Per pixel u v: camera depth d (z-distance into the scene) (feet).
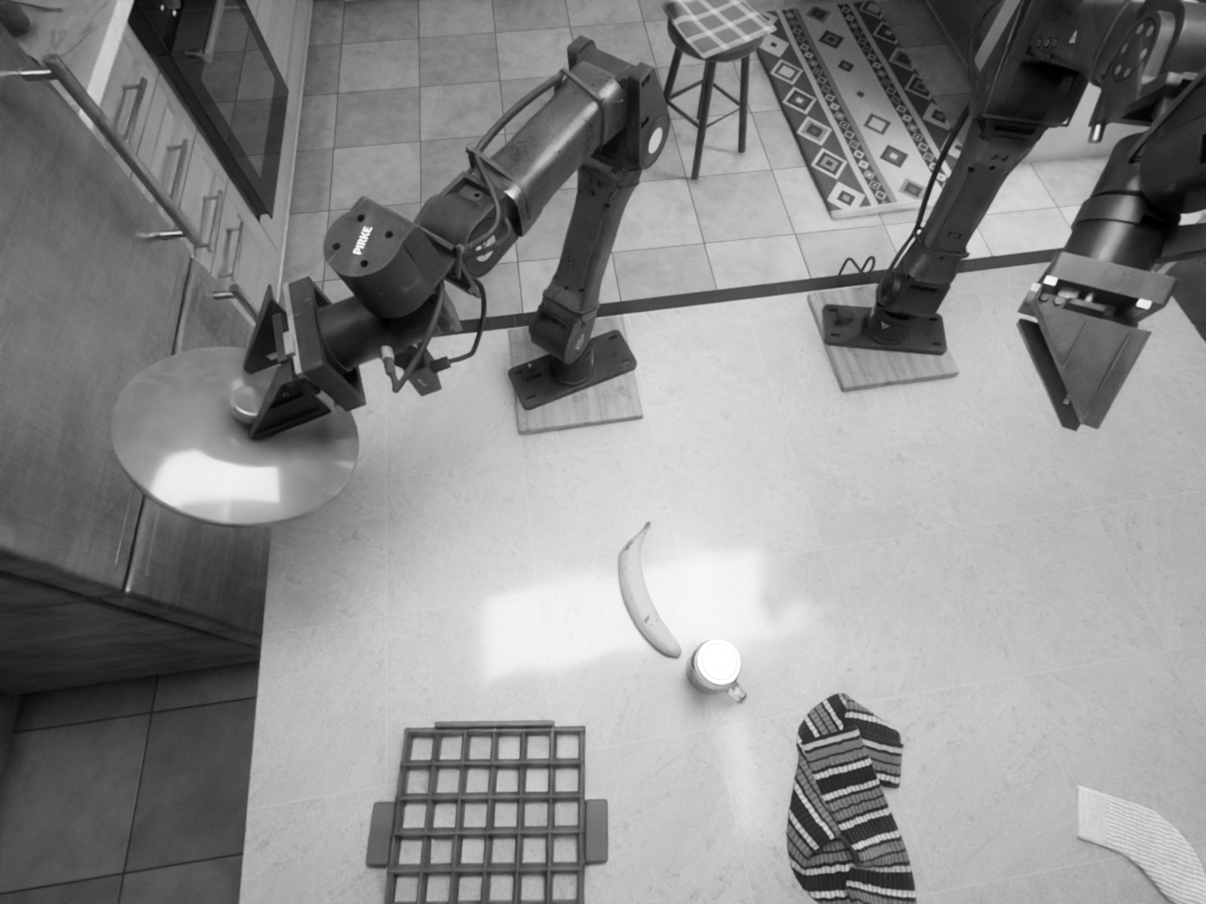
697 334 3.248
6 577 2.716
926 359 3.132
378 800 2.311
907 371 3.100
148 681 5.045
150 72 4.581
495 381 3.114
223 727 4.899
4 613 3.114
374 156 7.742
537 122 1.863
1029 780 2.354
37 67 2.861
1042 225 7.301
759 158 7.772
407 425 3.001
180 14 4.850
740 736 2.412
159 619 3.641
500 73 8.469
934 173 2.513
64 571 2.771
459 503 2.827
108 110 4.090
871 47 8.733
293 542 2.742
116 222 3.379
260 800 2.309
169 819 4.626
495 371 3.140
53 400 2.816
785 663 2.532
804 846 2.208
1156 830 2.276
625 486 2.869
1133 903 2.190
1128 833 2.271
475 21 8.979
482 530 2.771
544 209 7.367
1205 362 3.190
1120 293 1.386
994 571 2.705
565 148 1.849
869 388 3.110
